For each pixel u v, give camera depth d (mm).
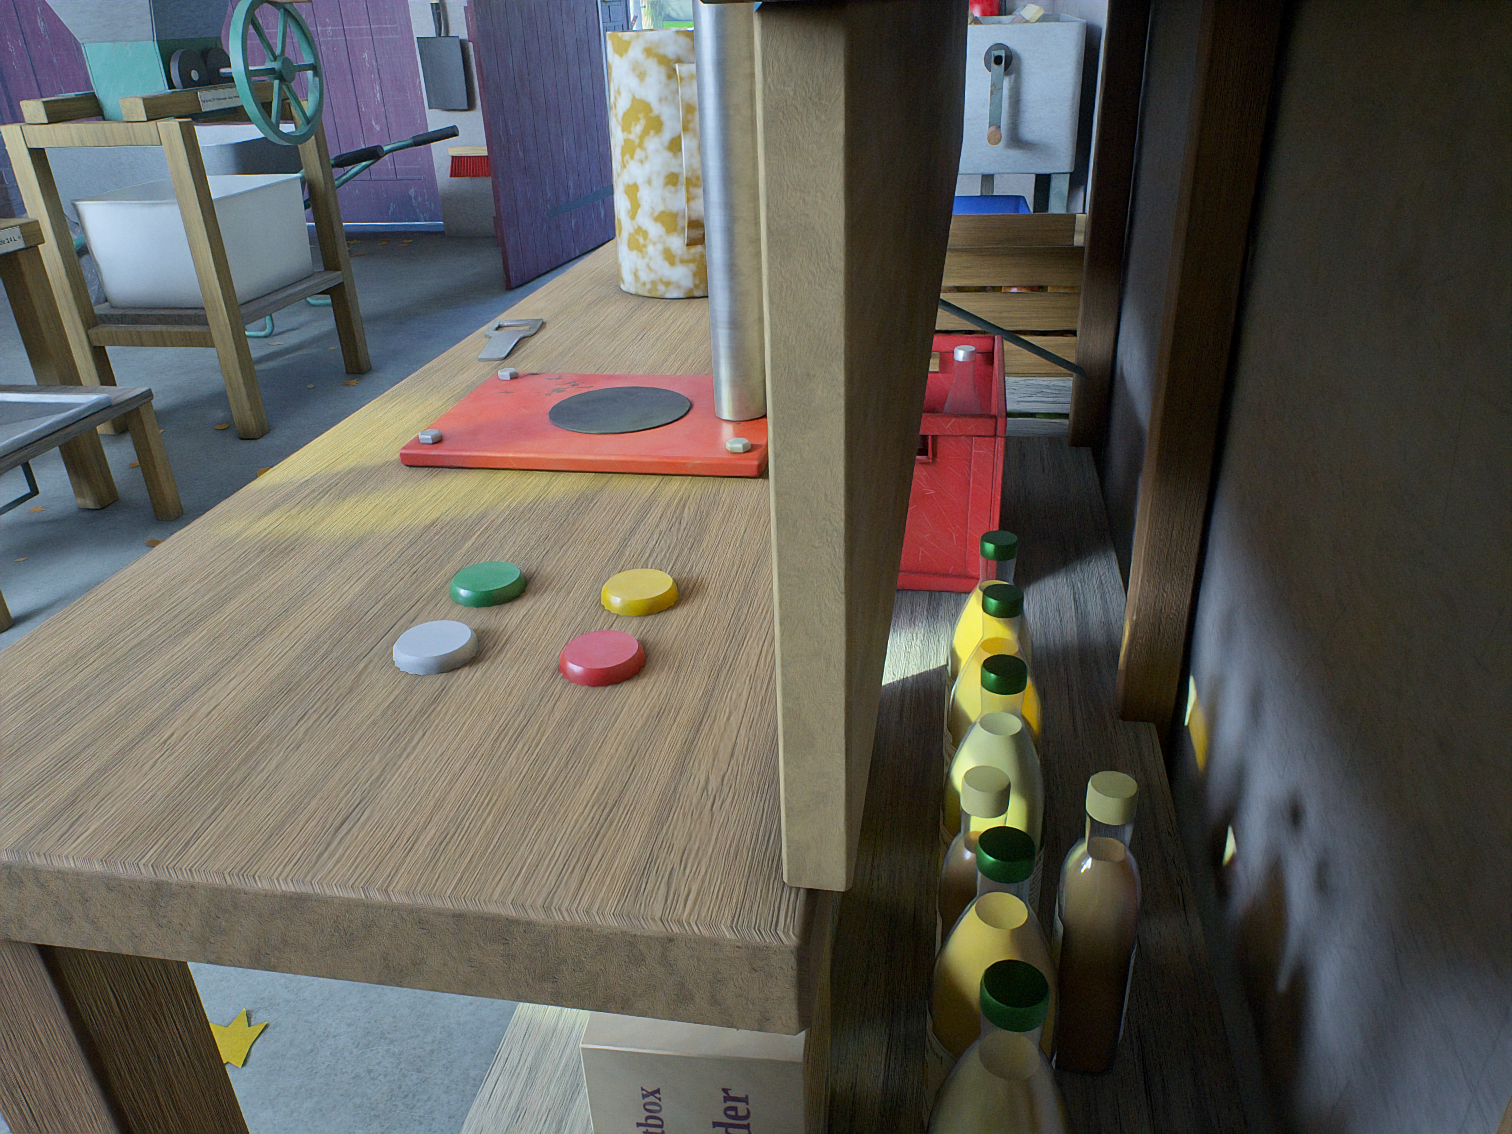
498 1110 879
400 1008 1183
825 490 267
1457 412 610
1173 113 1550
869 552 328
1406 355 685
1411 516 665
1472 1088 556
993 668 875
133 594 512
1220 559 1144
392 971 343
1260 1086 914
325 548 549
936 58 634
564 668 433
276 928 344
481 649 456
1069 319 2144
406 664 441
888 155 326
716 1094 625
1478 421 585
